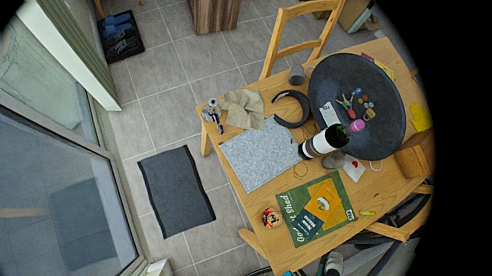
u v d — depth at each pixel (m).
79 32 1.075
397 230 0.641
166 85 1.662
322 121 0.760
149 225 1.451
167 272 1.279
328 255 1.041
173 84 1.665
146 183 1.502
